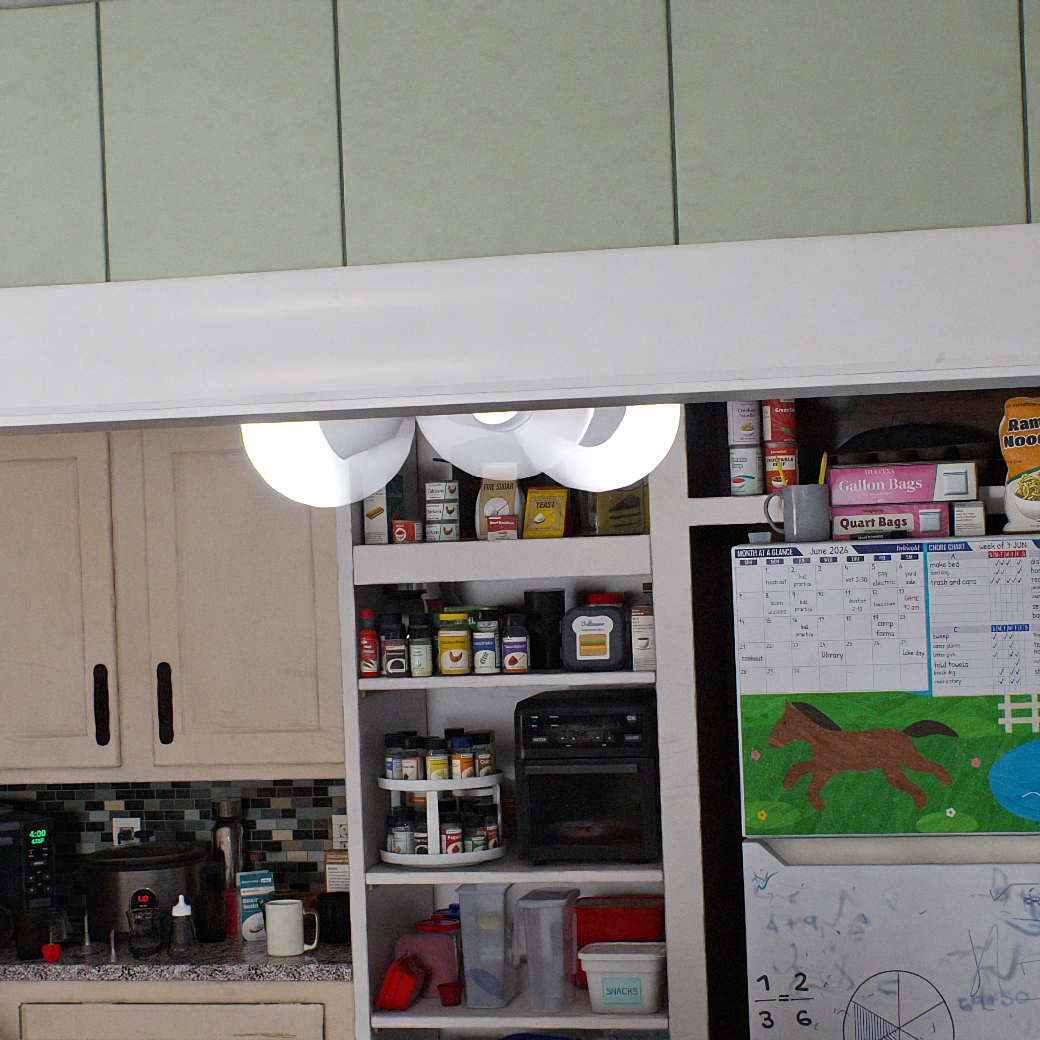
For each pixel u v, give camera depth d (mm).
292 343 1447
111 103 1481
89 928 5429
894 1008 4529
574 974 5096
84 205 1485
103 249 1483
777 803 4571
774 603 4568
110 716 5442
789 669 4563
